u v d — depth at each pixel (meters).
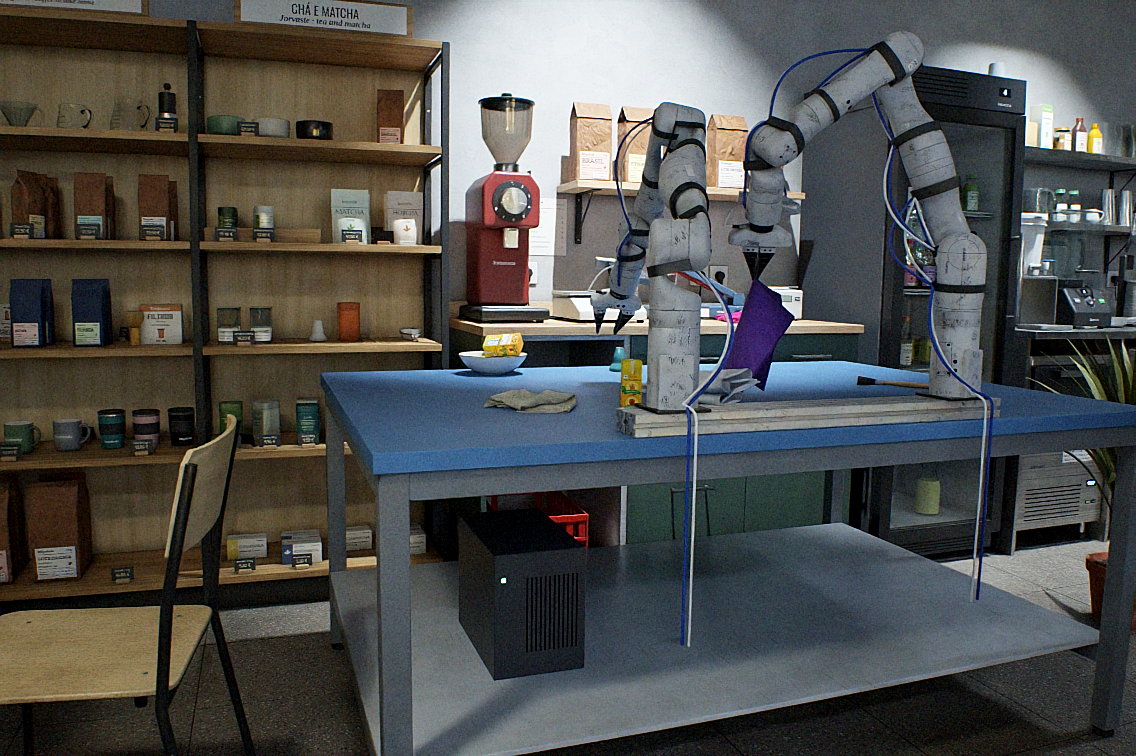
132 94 2.789
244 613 2.732
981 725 2.074
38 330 2.531
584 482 1.465
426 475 1.373
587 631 2.062
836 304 3.394
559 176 3.310
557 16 3.238
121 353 2.550
